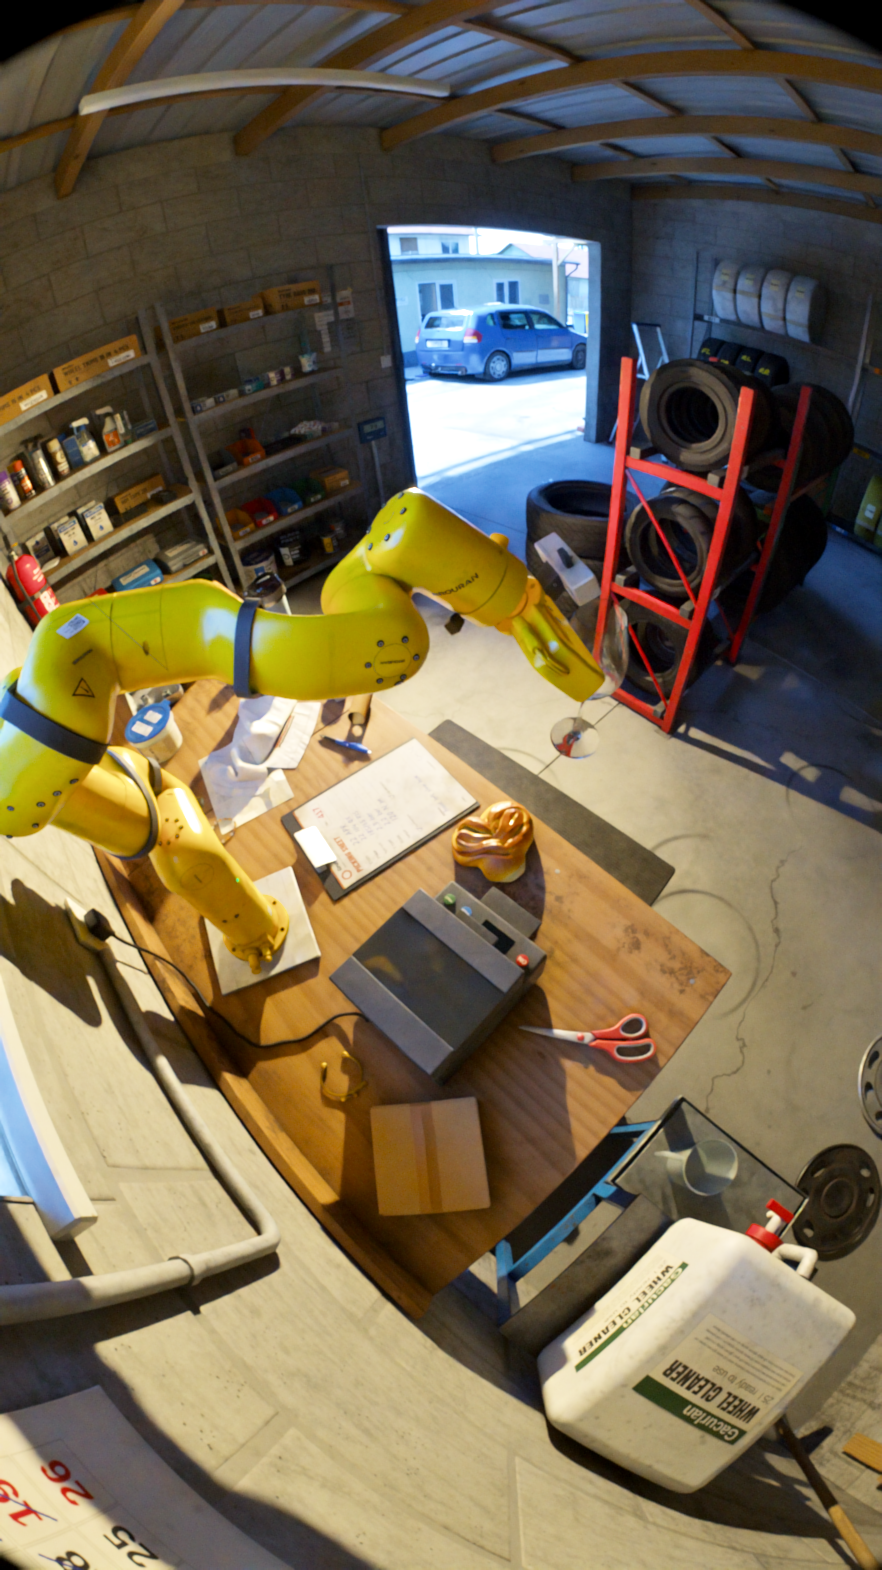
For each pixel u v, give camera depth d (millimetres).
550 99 988
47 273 1079
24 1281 131
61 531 1934
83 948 564
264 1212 412
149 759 644
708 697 2380
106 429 1776
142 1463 71
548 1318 553
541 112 1171
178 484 2411
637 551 1834
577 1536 125
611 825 2002
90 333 1506
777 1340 326
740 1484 266
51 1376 89
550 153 1867
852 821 1912
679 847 1926
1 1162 199
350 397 2473
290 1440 153
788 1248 458
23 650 1333
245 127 911
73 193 779
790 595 2914
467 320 6215
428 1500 143
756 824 1953
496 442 4823
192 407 1995
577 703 2399
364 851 959
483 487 4007
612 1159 1327
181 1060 610
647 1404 309
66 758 320
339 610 397
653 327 3682
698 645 1955
